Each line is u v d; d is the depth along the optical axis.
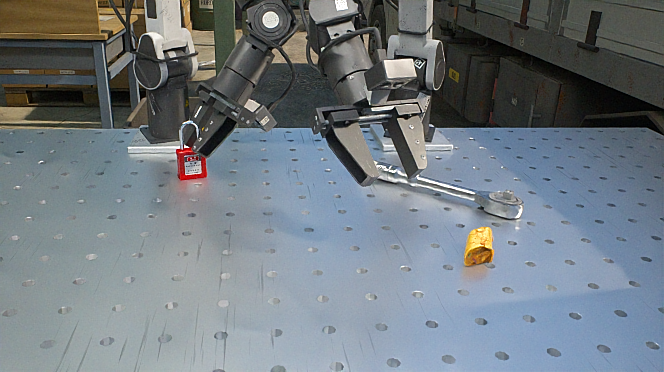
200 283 0.600
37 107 4.040
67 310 0.555
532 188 0.882
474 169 0.949
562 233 0.743
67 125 3.684
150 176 0.864
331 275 0.625
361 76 0.673
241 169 0.906
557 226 0.761
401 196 0.833
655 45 1.448
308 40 0.759
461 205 0.812
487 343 0.527
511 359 0.507
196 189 0.826
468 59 2.836
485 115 2.824
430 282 0.620
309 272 0.629
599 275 0.648
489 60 2.717
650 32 1.472
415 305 0.579
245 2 0.823
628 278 0.644
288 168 0.918
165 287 0.590
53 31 2.136
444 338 0.531
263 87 4.873
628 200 0.853
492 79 2.755
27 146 0.964
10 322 0.526
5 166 0.877
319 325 0.542
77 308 0.550
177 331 0.525
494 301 0.591
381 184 0.872
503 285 0.620
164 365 0.482
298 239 0.699
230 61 0.827
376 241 0.702
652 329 0.556
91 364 0.479
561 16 1.904
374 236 0.714
